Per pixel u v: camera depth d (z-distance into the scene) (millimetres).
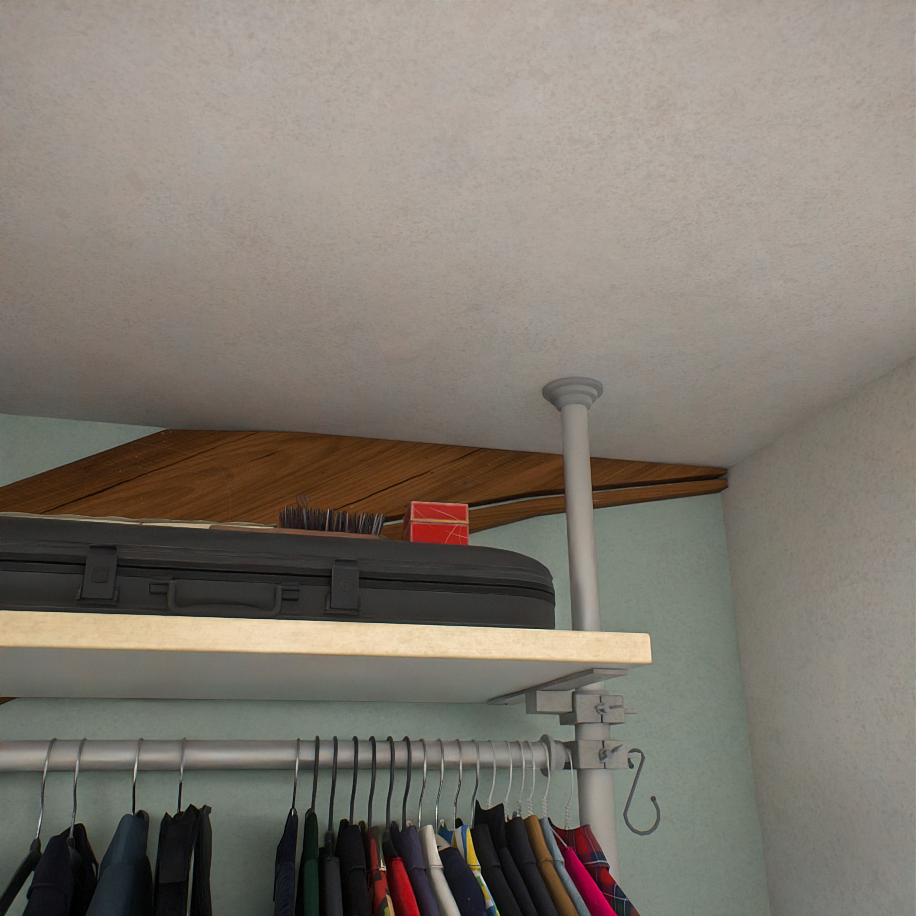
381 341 1181
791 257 1000
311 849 977
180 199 895
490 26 694
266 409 1392
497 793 1399
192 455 1419
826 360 1243
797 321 1138
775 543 1506
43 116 785
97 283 1043
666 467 1632
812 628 1396
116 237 956
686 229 948
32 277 1031
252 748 1039
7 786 1238
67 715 1285
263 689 1174
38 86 752
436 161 842
